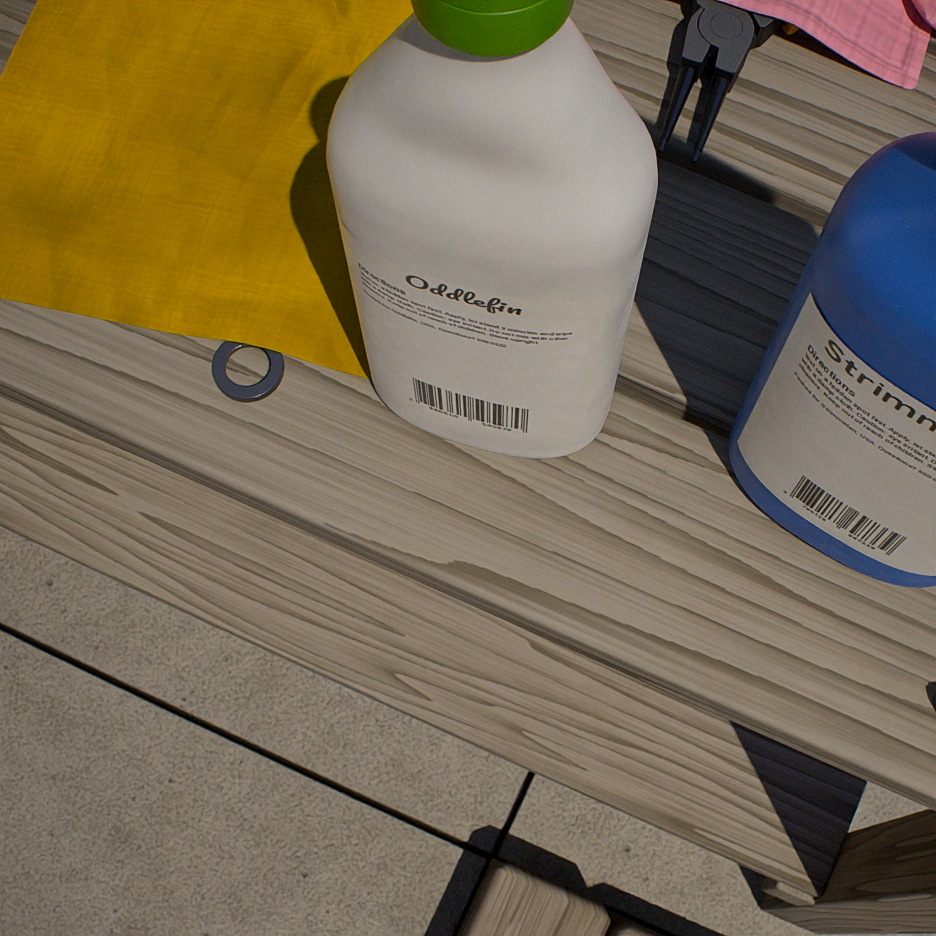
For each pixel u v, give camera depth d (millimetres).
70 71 497
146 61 499
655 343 480
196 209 485
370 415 470
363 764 1238
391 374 427
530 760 1005
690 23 495
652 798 1002
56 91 495
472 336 375
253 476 463
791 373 374
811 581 462
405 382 427
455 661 1020
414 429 469
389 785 1235
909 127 507
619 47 510
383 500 463
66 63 498
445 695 1014
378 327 396
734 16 496
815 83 509
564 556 460
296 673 1255
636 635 455
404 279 354
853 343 334
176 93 496
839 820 1003
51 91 495
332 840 1221
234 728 1241
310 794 1230
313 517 461
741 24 495
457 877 1217
